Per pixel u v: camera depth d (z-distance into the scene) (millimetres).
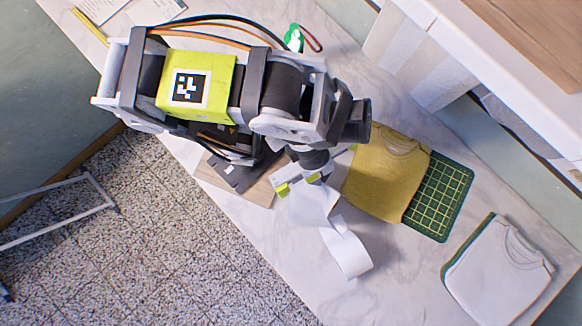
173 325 1404
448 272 581
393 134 652
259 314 1415
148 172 1526
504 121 452
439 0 187
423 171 625
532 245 621
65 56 1015
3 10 786
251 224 624
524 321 596
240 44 241
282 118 240
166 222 1484
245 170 583
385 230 624
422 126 663
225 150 413
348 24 680
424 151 639
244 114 240
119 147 1547
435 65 481
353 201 613
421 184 638
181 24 270
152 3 703
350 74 683
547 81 178
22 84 980
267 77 238
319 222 571
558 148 188
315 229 623
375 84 679
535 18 160
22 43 883
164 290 1430
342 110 263
